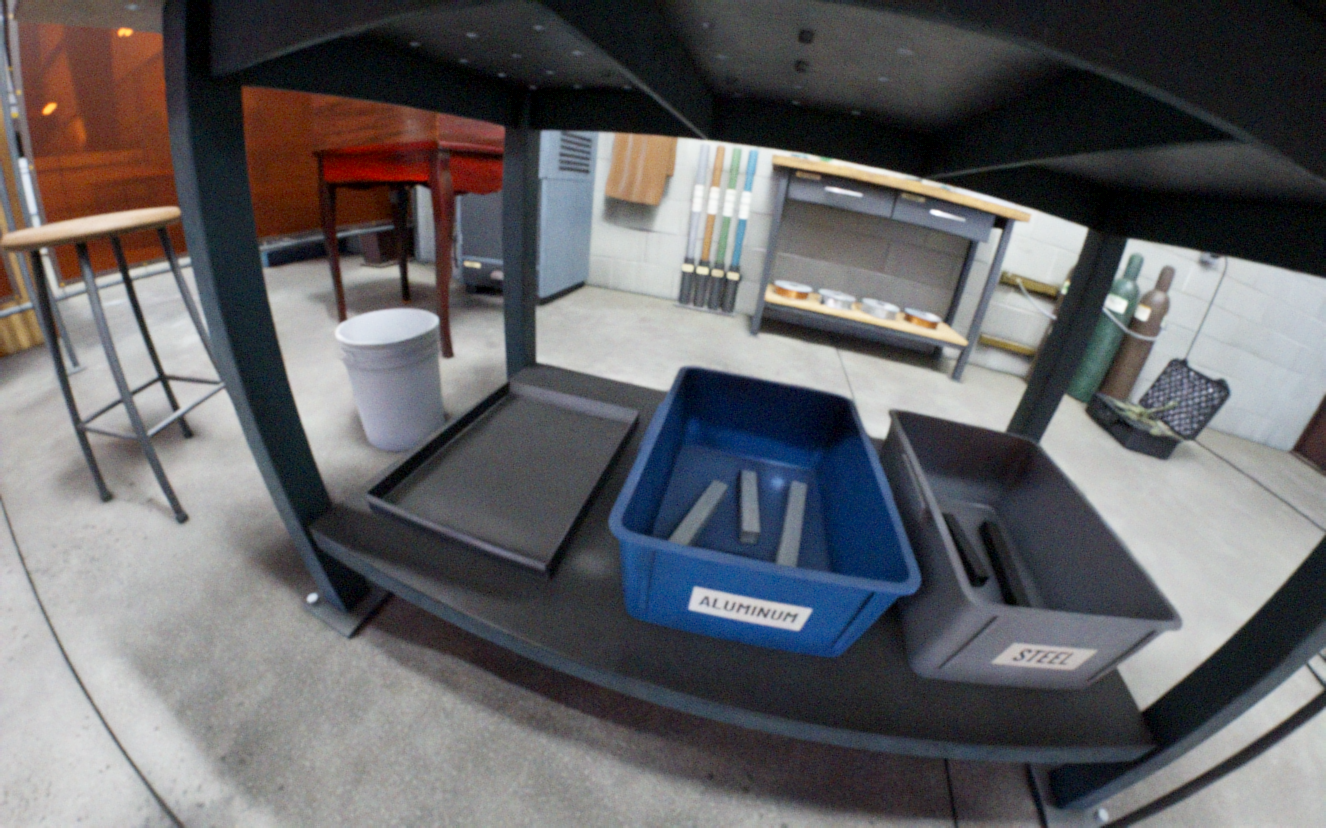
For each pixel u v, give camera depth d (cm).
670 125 71.8
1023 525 57.6
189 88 22.2
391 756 38.2
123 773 21.8
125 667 32.3
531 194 83.9
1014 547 57.7
